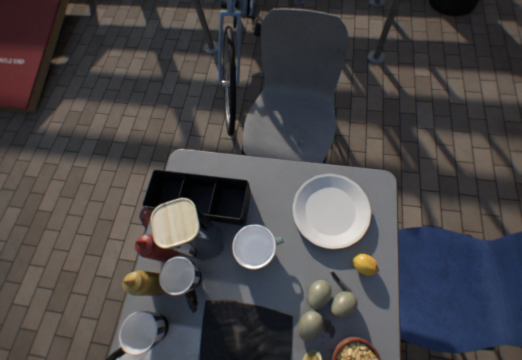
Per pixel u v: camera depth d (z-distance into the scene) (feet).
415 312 3.370
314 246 2.821
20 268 5.410
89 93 6.926
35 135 6.565
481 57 6.499
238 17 4.604
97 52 7.434
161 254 2.556
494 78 6.260
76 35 7.735
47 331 4.954
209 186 3.131
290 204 3.001
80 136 6.464
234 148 6.062
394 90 6.328
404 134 5.900
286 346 2.504
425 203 5.327
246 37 7.257
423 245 3.645
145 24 7.705
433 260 3.587
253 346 2.502
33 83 6.695
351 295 2.490
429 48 6.703
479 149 5.657
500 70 6.328
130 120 6.533
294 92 4.703
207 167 3.236
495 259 3.455
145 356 2.559
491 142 5.695
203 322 2.626
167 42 7.390
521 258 3.174
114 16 7.916
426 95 6.220
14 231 5.704
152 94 6.775
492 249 3.495
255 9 7.621
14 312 5.113
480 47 6.608
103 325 4.926
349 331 2.522
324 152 4.206
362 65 6.655
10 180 6.158
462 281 3.492
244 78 6.759
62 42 7.671
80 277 5.265
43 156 6.331
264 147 4.344
